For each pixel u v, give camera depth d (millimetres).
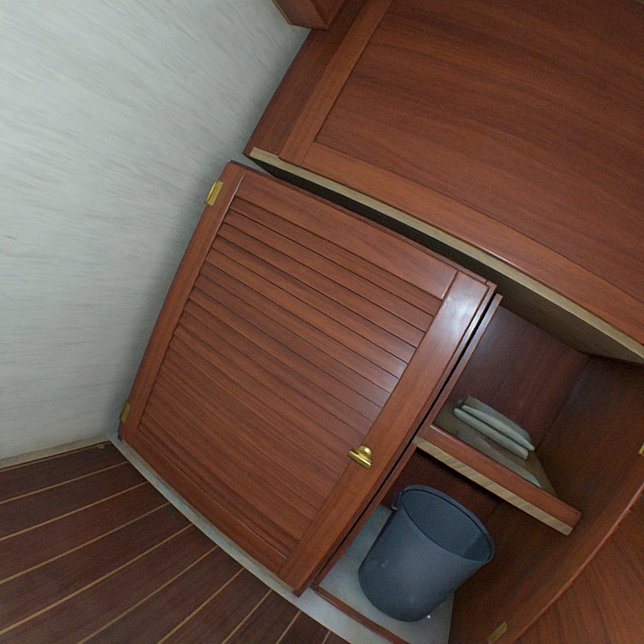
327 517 568
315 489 580
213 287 660
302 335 593
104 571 463
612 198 446
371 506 600
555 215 479
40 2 280
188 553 586
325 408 577
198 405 668
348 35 592
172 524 631
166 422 696
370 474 545
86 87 393
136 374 720
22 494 492
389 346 545
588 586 344
